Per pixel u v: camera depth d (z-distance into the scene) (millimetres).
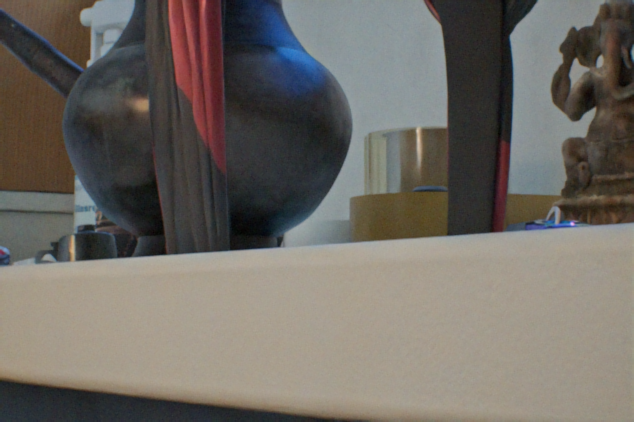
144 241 696
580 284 175
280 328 231
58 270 307
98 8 1517
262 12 691
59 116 1652
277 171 664
